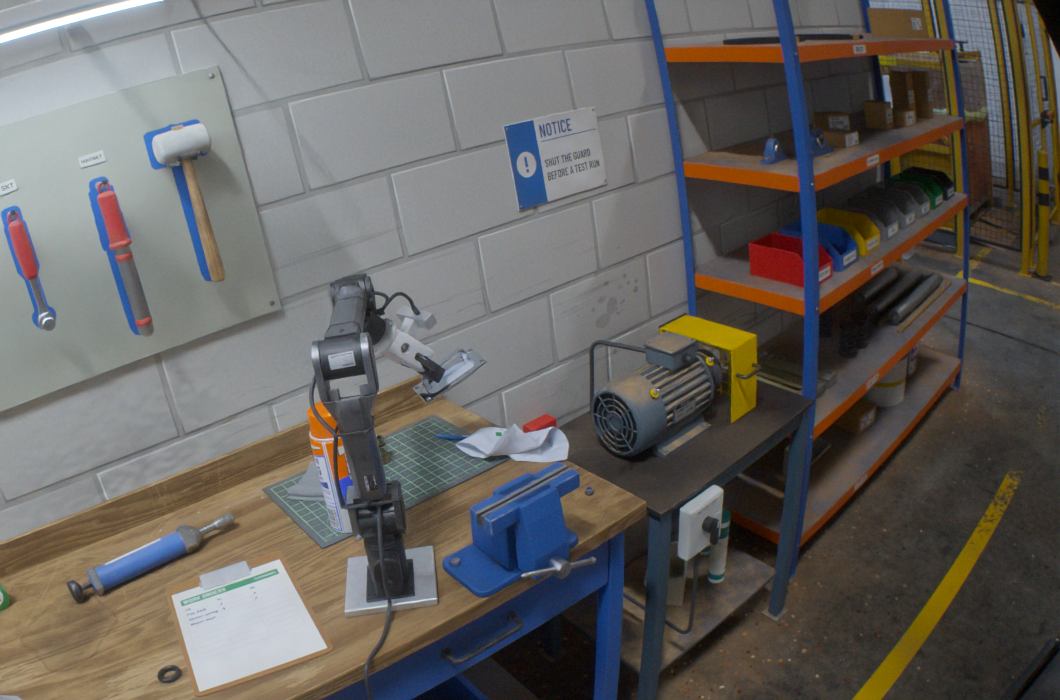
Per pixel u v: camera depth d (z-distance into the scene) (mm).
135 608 1428
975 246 3782
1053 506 1629
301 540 1508
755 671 1795
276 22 1532
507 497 1173
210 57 1507
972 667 1361
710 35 1985
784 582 1890
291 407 1791
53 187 1462
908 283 2377
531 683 2093
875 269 1843
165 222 1562
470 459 1610
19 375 1539
